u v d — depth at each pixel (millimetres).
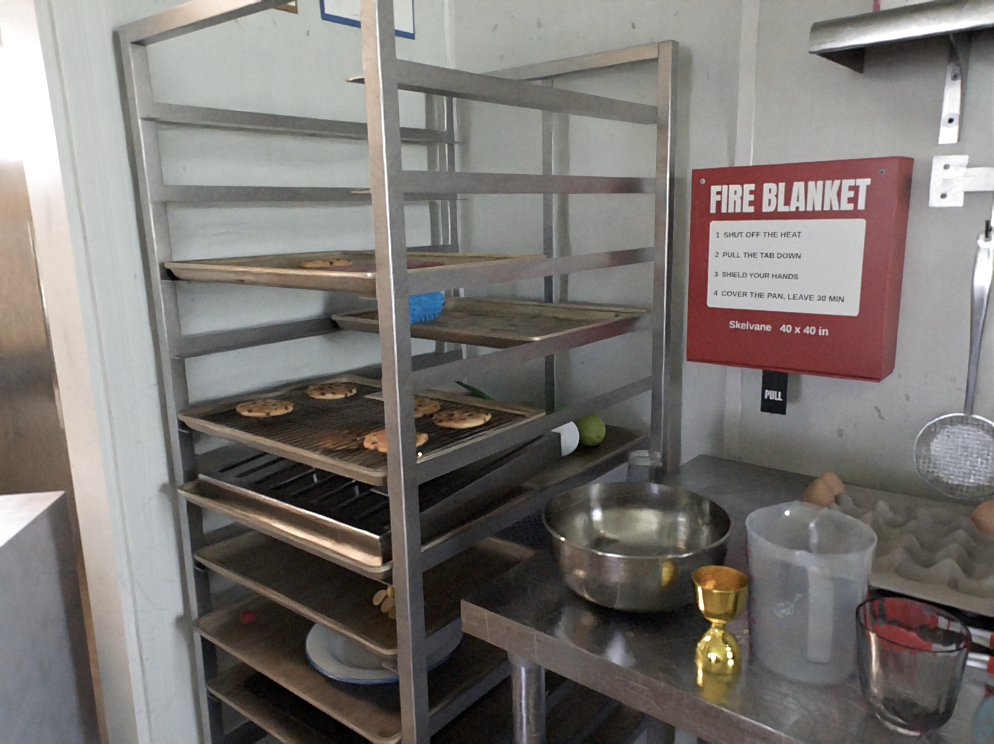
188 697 1275
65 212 1062
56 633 1334
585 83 1408
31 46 1032
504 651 1137
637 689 738
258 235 1294
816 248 1114
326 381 1344
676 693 710
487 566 1163
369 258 1289
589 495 981
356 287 847
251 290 1295
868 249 1071
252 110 1260
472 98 924
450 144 1540
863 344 1097
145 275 1137
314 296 1398
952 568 848
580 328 1142
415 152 1554
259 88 1266
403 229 797
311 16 1328
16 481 1680
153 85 1132
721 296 1218
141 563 1184
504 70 1409
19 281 1465
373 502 1001
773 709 679
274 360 1346
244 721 1387
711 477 1250
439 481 1051
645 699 734
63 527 1378
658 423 1333
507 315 1458
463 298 1562
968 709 677
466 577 1130
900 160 1032
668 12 1285
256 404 1160
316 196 1298
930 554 909
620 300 1441
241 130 1249
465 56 1574
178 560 1231
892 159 1033
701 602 723
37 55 1026
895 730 651
